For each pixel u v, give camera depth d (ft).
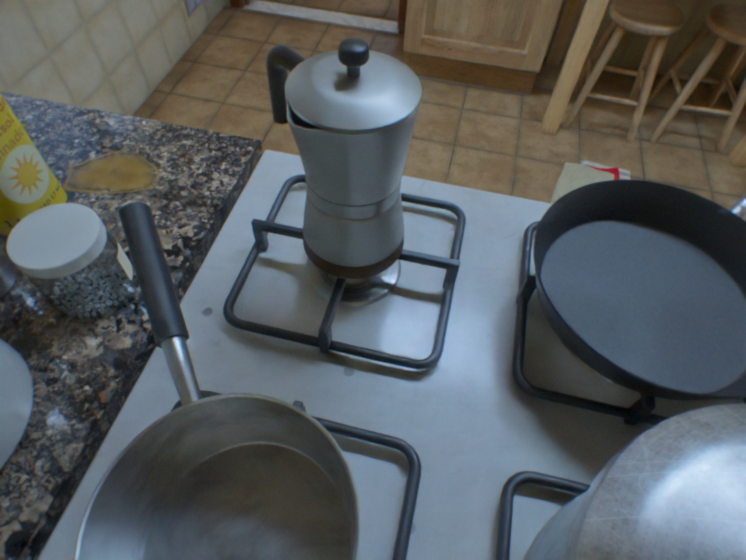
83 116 2.125
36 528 1.220
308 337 1.512
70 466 1.305
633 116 6.545
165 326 1.053
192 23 7.681
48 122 2.095
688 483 0.717
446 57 6.916
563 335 1.374
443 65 7.244
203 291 1.661
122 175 1.929
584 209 1.653
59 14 5.254
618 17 5.810
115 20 6.068
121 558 0.994
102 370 1.463
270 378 1.491
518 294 1.647
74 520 1.253
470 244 1.818
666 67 7.669
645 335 1.445
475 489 1.328
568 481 1.297
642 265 1.595
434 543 1.251
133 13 6.351
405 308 1.649
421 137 6.697
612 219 1.701
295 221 1.854
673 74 6.664
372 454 1.372
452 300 1.674
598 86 7.522
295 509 1.146
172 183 1.914
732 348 1.430
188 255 1.717
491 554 1.241
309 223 1.453
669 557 0.659
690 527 0.679
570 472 1.362
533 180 6.288
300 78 1.152
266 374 1.498
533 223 1.816
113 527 0.970
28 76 5.046
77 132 2.065
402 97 1.126
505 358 1.556
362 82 1.127
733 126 6.466
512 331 1.613
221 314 1.613
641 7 5.945
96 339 1.520
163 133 2.079
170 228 1.784
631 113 7.162
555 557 0.875
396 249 1.525
